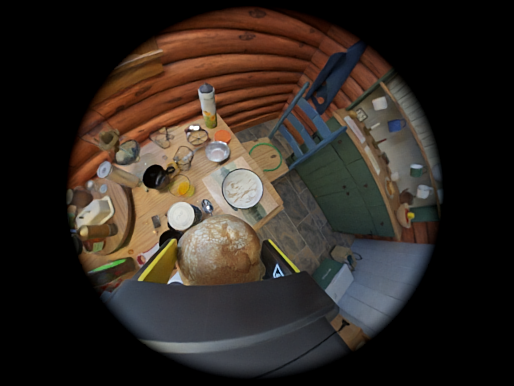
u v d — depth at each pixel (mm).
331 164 936
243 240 100
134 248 316
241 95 874
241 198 464
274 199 509
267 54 592
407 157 581
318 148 624
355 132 634
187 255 81
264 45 497
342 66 607
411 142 505
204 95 322
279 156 927
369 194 748
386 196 621
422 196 452
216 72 558
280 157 913
